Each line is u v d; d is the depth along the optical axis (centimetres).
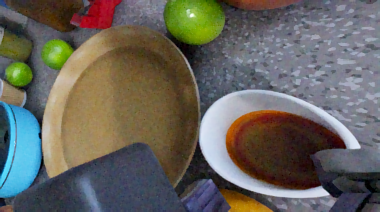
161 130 23.2
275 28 17.4
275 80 16.5
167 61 24.9
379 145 12.7
